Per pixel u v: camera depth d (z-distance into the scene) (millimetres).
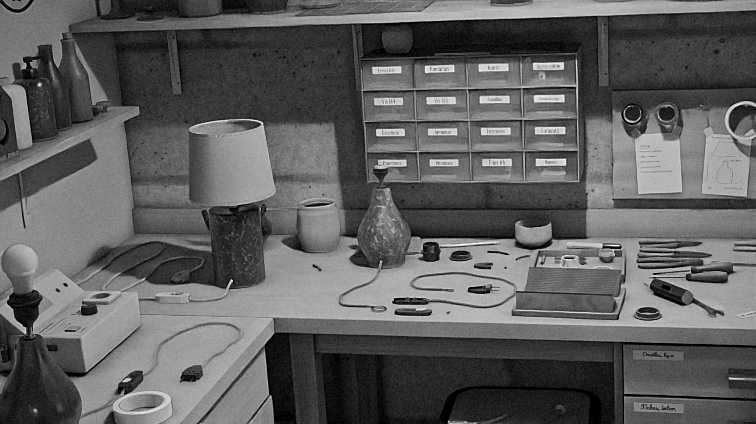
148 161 3439
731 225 3098
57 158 3057
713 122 3043
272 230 3381
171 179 3436
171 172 3432
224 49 3305
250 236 2940
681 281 2820
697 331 2545
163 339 2661
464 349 2714
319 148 3315
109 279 3069
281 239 3337
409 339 2738
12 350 2508
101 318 2564
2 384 2472
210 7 3094
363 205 3328
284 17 2979
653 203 3151
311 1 3115
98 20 3169
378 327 2703
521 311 2662
